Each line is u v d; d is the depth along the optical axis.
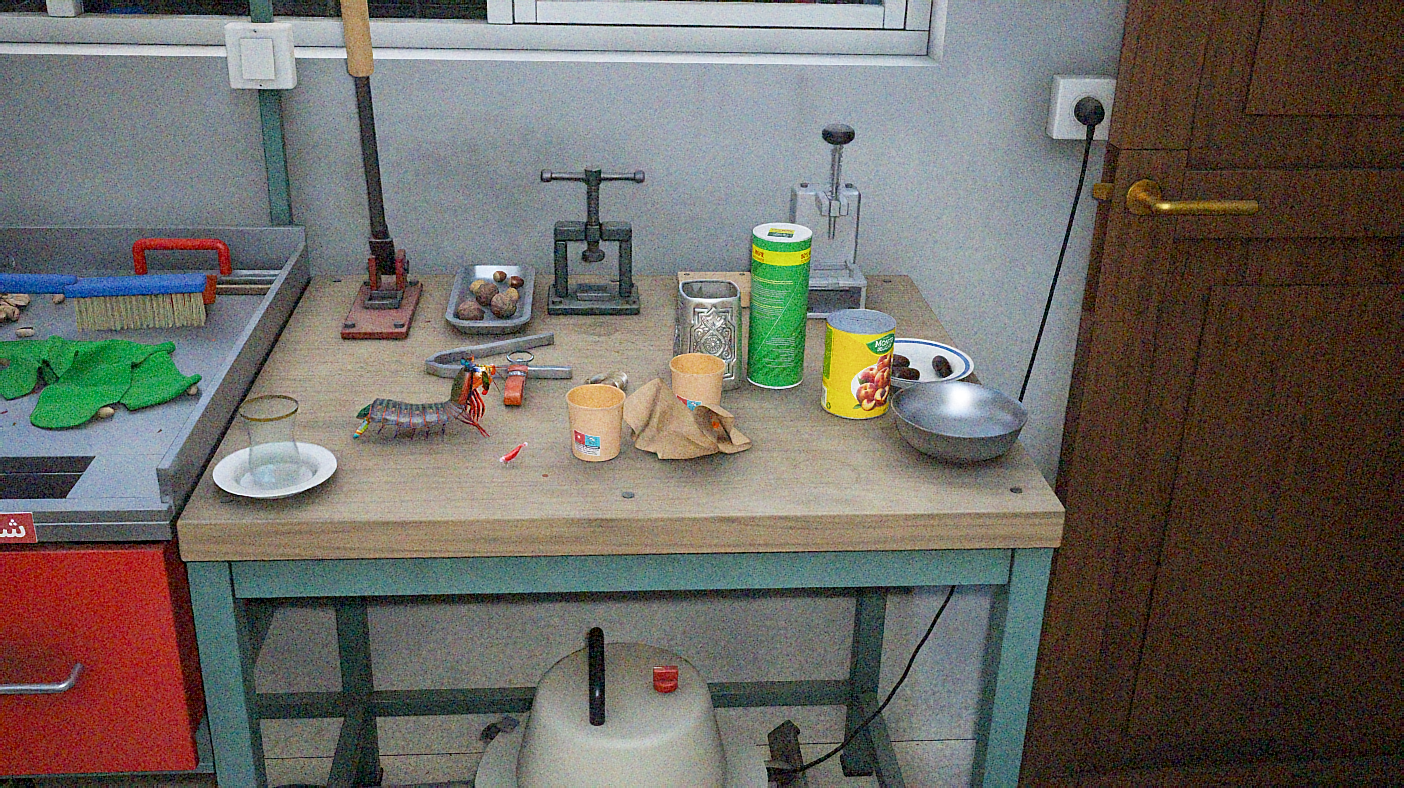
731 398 1.530
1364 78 1.704
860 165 1.914
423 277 1.877
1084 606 1.975
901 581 1.358
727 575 1.339
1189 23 1.642
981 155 1.921
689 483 1.338
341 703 2.116
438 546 1.273
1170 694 2.070
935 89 1.878
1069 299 2.022
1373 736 2.159
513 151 1.867
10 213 1.848
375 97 1.823
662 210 1.918
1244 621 2.029
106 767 1.349
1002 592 1.391
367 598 2.136
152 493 1.289
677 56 1.879
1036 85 1.887
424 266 1.924
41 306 1.735
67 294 1.630
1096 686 2.055
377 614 2.149
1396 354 1.872
